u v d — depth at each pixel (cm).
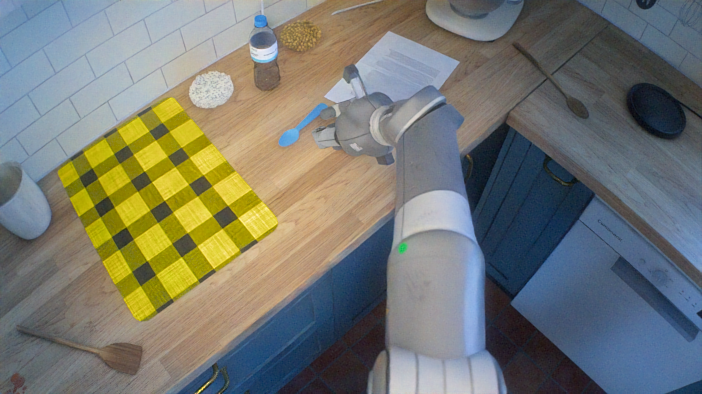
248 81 116.3
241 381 118.6
